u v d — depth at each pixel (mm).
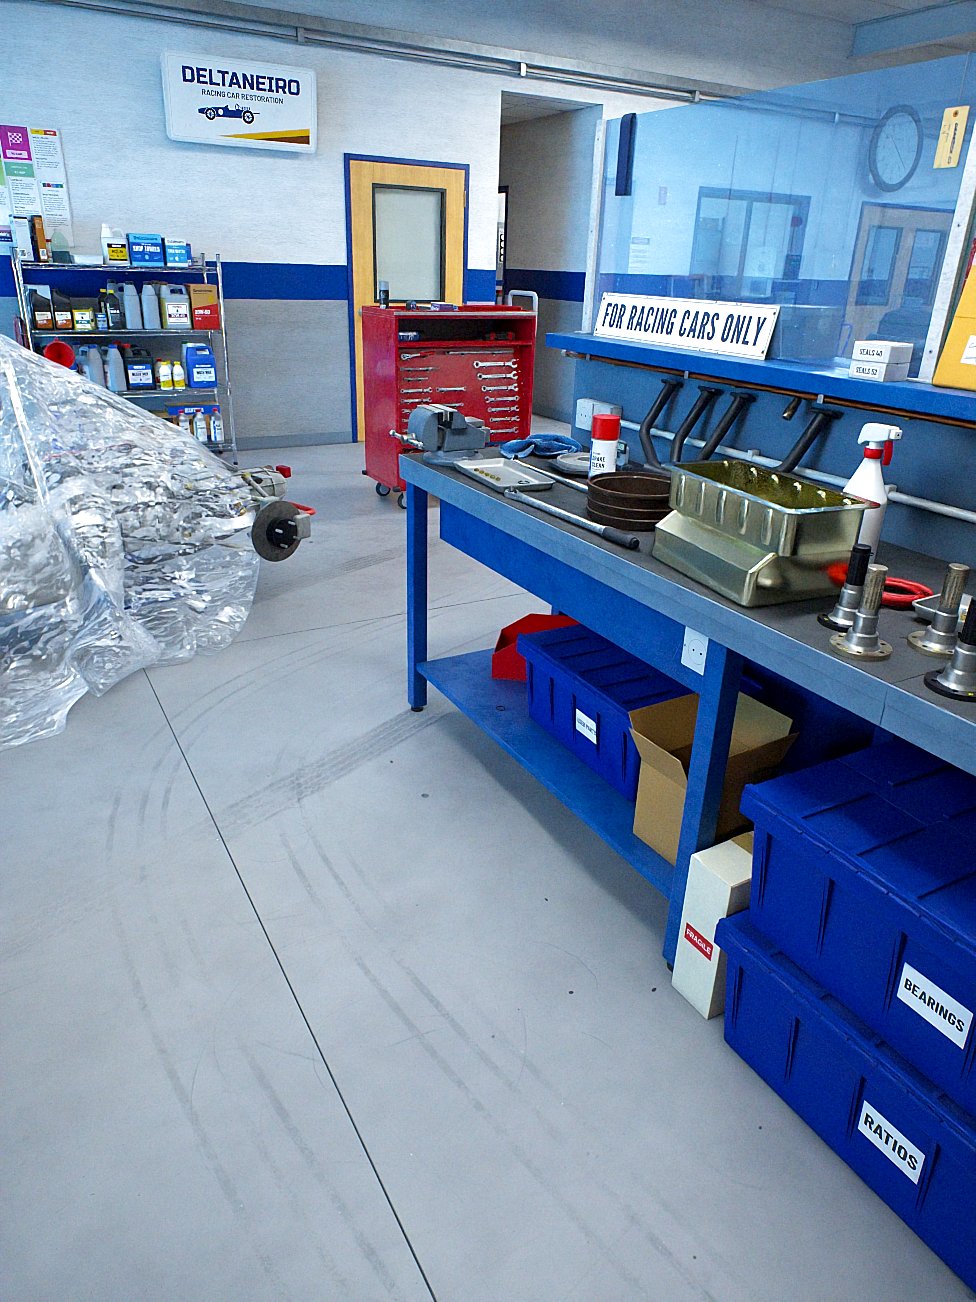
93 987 1798
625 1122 1554
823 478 2008
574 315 7950
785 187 8329
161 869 2147
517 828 2350
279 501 3453
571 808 2150
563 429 8025
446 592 3998
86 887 2078
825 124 8290
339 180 6344
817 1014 1436
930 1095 1286
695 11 7223
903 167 8809
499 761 2662
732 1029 1687
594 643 2414
